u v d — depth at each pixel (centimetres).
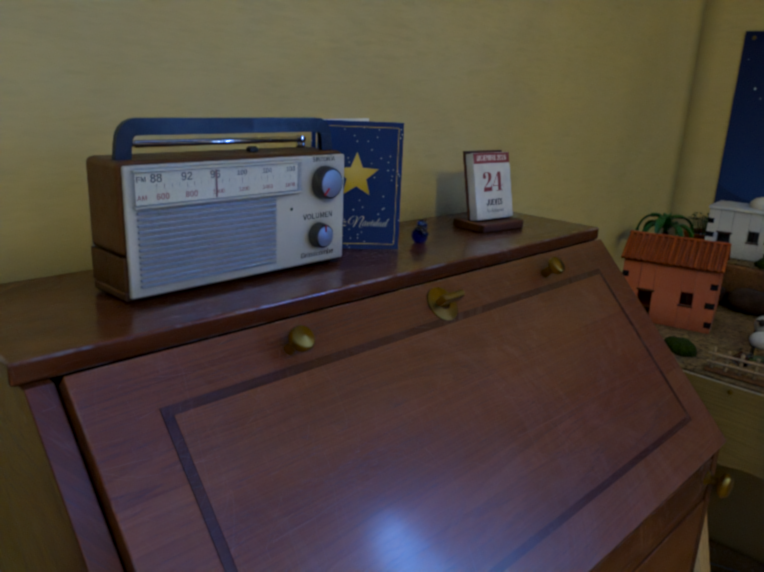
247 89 76.1
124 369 47.6
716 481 89.4
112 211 54.6
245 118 61.9
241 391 51.8
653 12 140.5
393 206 78.7
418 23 92.7
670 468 78.8
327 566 48.8
